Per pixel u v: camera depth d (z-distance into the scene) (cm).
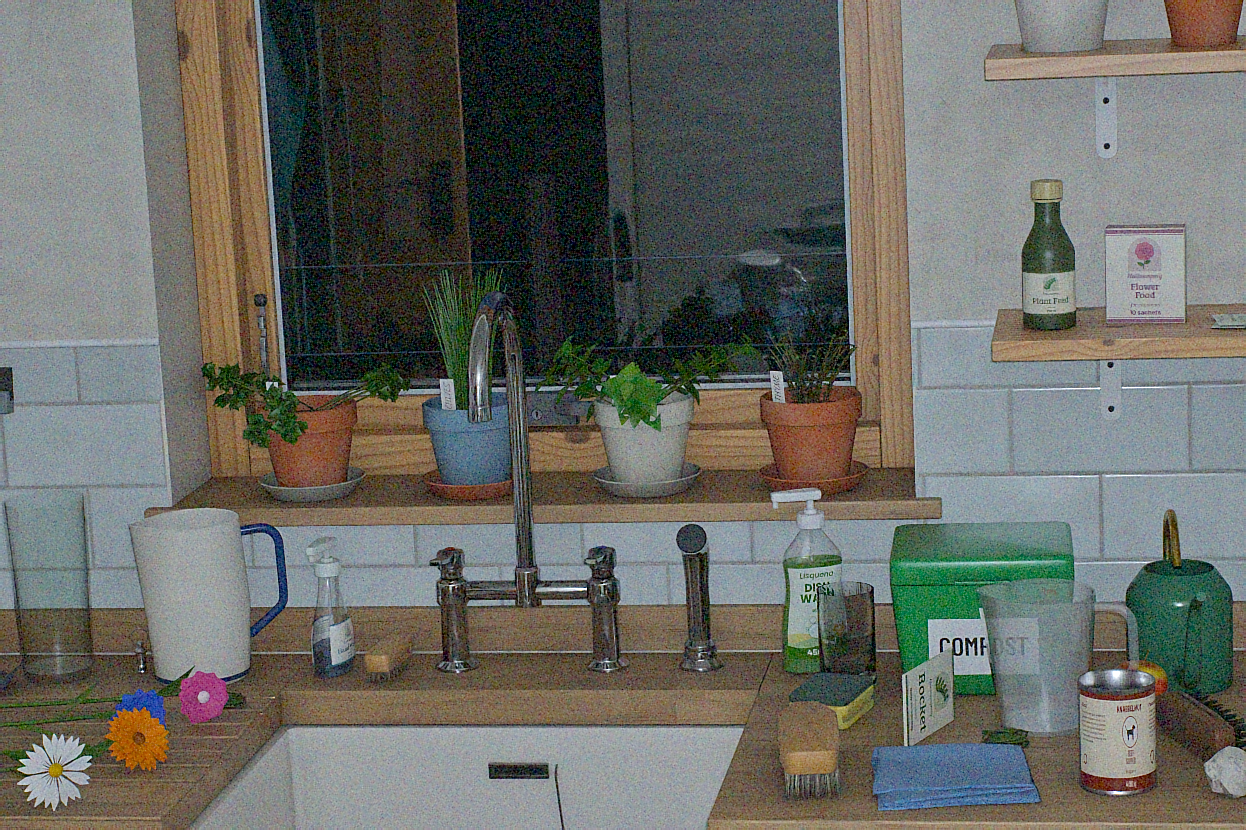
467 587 338.6
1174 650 314.8
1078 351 308.5
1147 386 330.2
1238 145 323.2
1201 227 325.6
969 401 333.7
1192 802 281.6
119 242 346.0
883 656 337.3
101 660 352.3
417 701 333.1
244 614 339.6
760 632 341.2
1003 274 330.2
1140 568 334.4
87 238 346.6
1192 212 325.4
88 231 346.4
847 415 338.7
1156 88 323.3
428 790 334.0
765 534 340.6
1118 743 283.4
